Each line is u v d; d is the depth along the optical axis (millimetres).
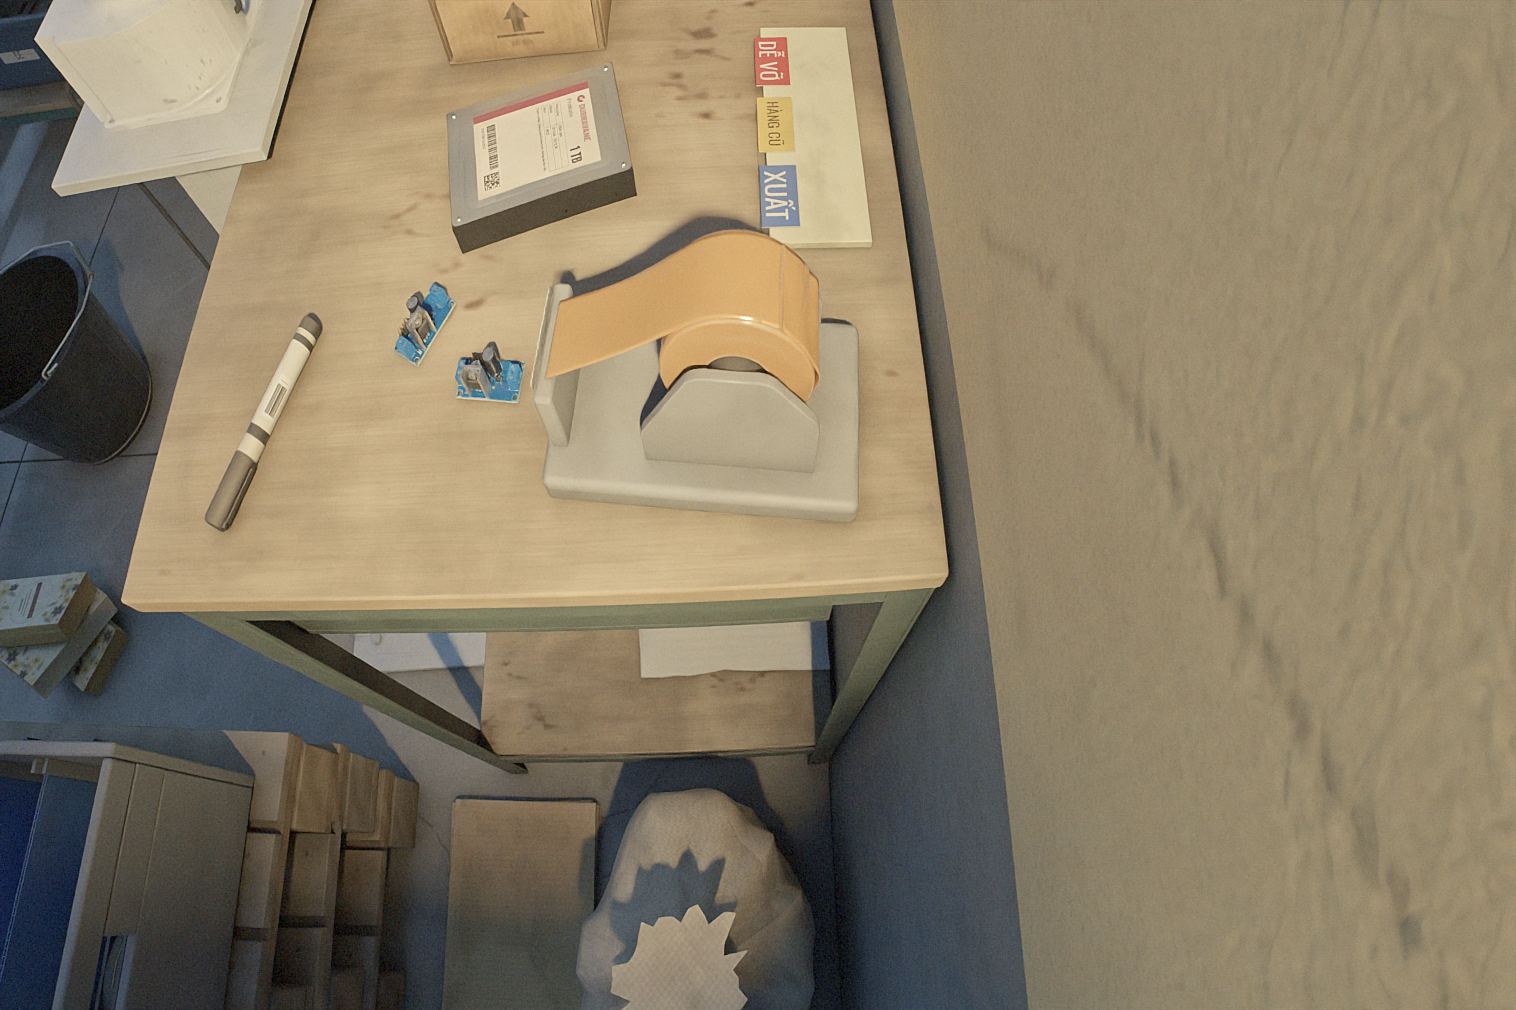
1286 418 160
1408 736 125
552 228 541
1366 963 133
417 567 447
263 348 500
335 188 554
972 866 421
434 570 447
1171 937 208
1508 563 105
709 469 452
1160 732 218
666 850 839
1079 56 259
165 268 1551
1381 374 131
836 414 468
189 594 433
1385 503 131
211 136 543
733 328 365
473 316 513
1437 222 117
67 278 1281
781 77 594
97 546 1305
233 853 761
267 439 469
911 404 497
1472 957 110
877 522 467
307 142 572
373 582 442
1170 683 213
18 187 1639
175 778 680
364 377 493
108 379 1283
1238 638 180
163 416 1414
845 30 619
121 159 534
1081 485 276
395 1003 1033
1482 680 110
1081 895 273
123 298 1519
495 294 520
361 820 1002
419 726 831
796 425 409
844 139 572
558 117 547
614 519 463
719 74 602
